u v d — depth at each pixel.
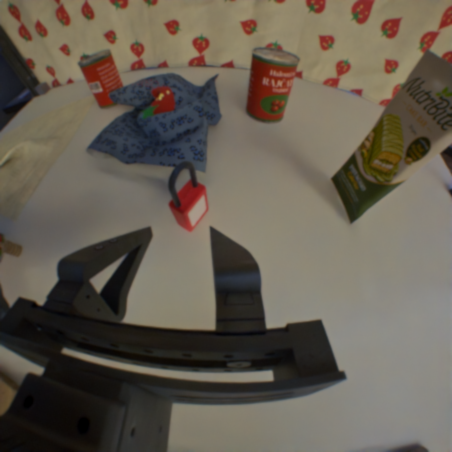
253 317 0.062
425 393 0.118
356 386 0.135
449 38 0.166
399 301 0.170
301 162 0.252
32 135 0.305
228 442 0.117
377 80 0.319
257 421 0.127
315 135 0.281
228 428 0.124
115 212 0.215
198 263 0.191
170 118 0.222
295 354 0.051
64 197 0.226
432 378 0.124
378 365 0.141
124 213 0.214
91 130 0.290
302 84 0.369
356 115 0.326
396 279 0.181
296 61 0.191
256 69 0.212
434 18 0.150
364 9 0.195
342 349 0.153
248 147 0.260
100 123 0.298
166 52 0.365
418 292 0.172
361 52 0.279
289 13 0.249
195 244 0.200
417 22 0.172
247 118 0.292
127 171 0.242
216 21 0.290
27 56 0.308
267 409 0.132
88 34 0.299
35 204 0.222
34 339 0.056
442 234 0.208
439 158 0.298
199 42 0.345
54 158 0.261
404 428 0.105
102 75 0.255
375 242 0.202
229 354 0.055
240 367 0.067
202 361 0.070
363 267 0.189
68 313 0.059
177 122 0.221
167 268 0.189
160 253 0.195
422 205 0.231
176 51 0.360
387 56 0.259
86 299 0.072
